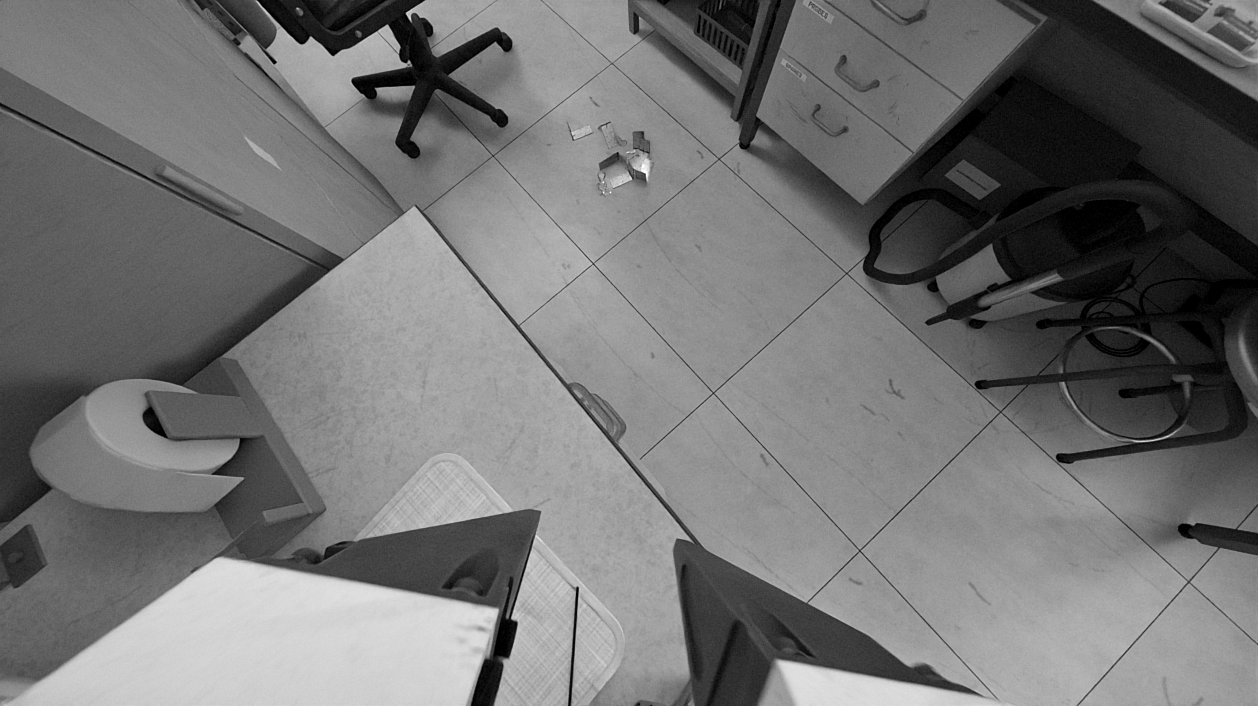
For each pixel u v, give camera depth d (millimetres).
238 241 375
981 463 1107
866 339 1203
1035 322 1176
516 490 363
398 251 425
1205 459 1067
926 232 1260
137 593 369
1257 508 1034
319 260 452
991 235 788
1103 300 1170
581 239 1346
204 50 632
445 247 422
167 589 368
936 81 768
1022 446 1108
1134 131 1094
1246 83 488
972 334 1183
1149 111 1048
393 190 1444
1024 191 1091
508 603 75
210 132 408
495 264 1350
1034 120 1078
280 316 419
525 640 334
